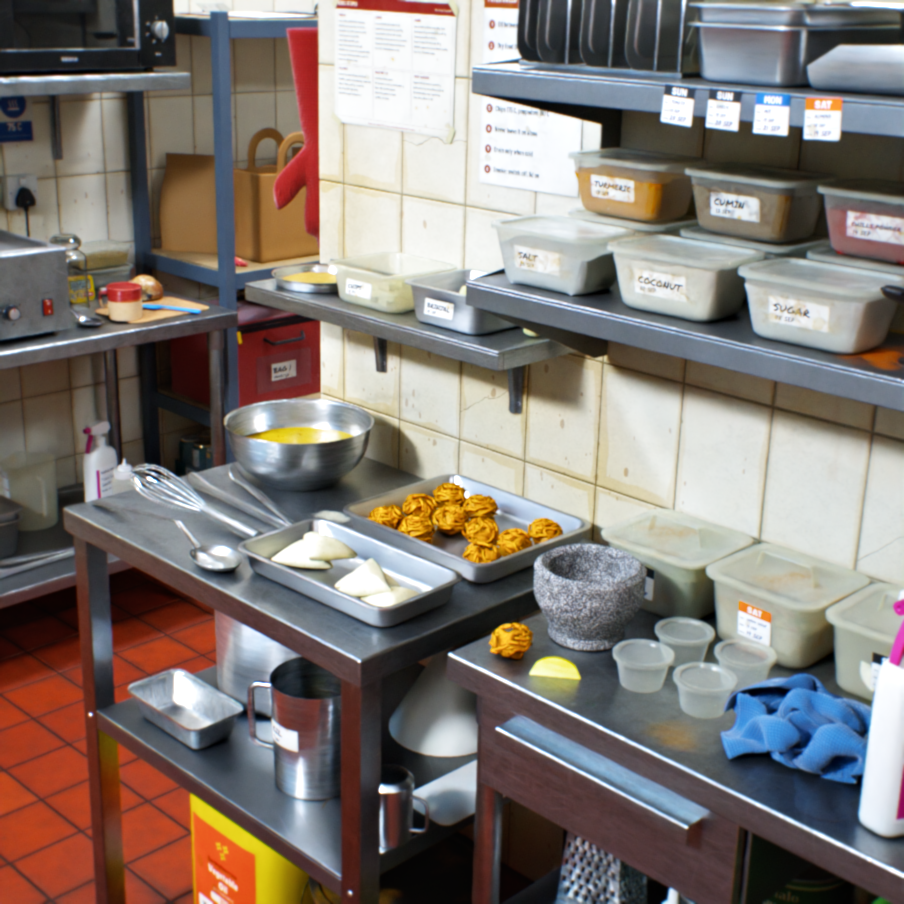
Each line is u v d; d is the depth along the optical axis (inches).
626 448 86.11
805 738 63.95
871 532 75.26
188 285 169.49
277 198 103.08
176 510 91.71
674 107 63.36
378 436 102.63
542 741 69.96
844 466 75.59
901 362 60.18
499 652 72.85
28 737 129.56
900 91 57.32
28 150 150.77
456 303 84.24
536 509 89.99
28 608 155.25
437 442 98.22
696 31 63.61
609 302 70.74
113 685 95.75
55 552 143.48
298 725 83.78
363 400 102.98
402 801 80.45
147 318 140.29
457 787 87.19
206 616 154.31
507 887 102.94
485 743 73.48
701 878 64.69
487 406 93.94
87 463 150.23
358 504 89.31
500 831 76.50
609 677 71.33
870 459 74.46
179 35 160.41
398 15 92.08
